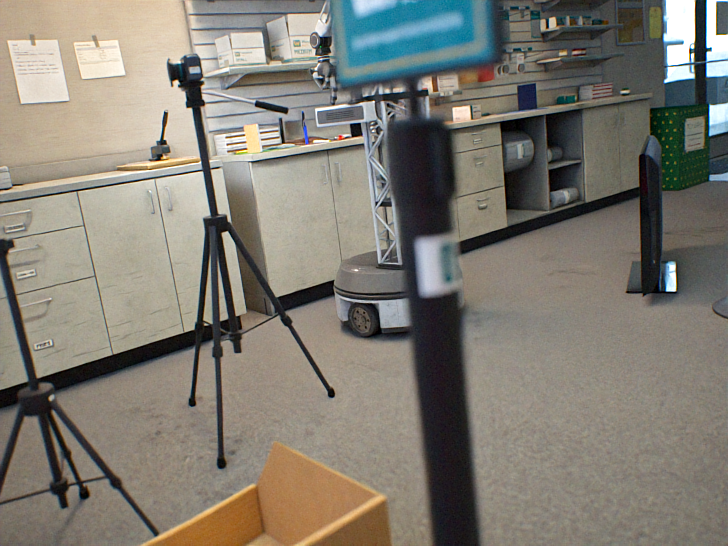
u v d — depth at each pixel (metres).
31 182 3.110
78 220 2.758
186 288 3.089
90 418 2.517
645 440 1.891
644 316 2.869
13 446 1.563
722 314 2.749
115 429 2.393
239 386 2.648
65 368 2.792
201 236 3.106
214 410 2.451
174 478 2.002
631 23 6.076
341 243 3.743
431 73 0.669
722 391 2.121
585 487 1.705
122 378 2.899
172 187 2.993
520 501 1.680
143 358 3.081
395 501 1.746
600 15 5.732
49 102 3.136
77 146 3.235
